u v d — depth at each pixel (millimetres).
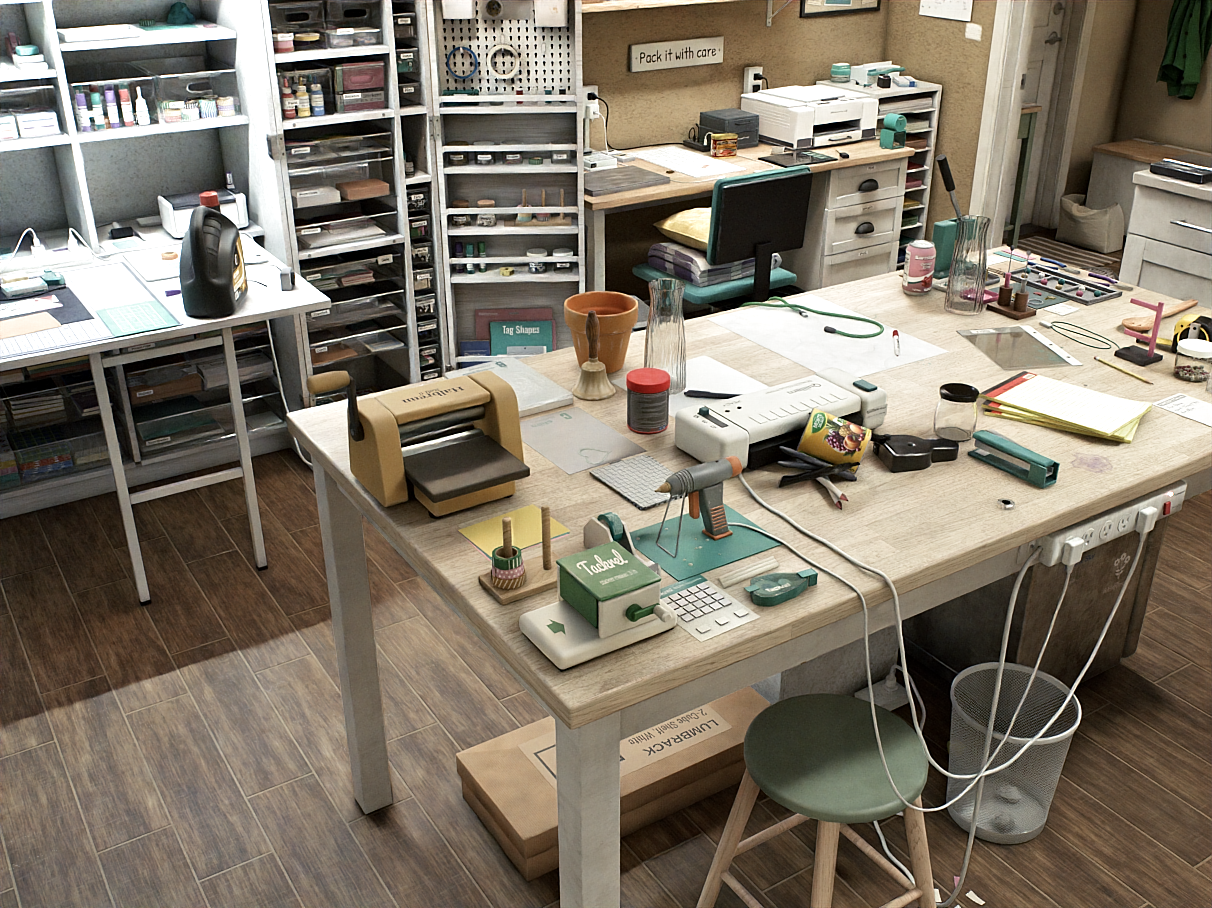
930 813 2536
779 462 1886
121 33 3343
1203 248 3644
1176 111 6102
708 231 4134
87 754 2707
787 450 1906
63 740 2750
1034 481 1927
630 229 4960
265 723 2802
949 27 5008
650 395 2064
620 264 4999
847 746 2038
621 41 4607
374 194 3723
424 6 3557
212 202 3051
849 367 2366
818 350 2447
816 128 4832
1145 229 3792
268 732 2774
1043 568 2582
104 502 3754
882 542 1771
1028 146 5254
